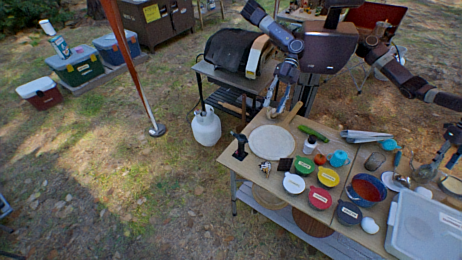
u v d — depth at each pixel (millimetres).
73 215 1858
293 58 872
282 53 3793
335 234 1414
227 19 5005
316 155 1139
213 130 2140
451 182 1046
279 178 1106
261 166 1112
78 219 1834
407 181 1001
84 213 1870
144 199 1945
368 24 2686
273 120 1405
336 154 1088
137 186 2040
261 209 1542
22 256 1616
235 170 1146
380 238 898
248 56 1779
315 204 948
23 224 1816
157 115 2734
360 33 2660
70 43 4302
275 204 1528
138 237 1721
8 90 3209
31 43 4236
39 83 2778
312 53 1202
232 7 5587
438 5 5315
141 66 3599
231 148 1251
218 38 1871
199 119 2178
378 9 2542
